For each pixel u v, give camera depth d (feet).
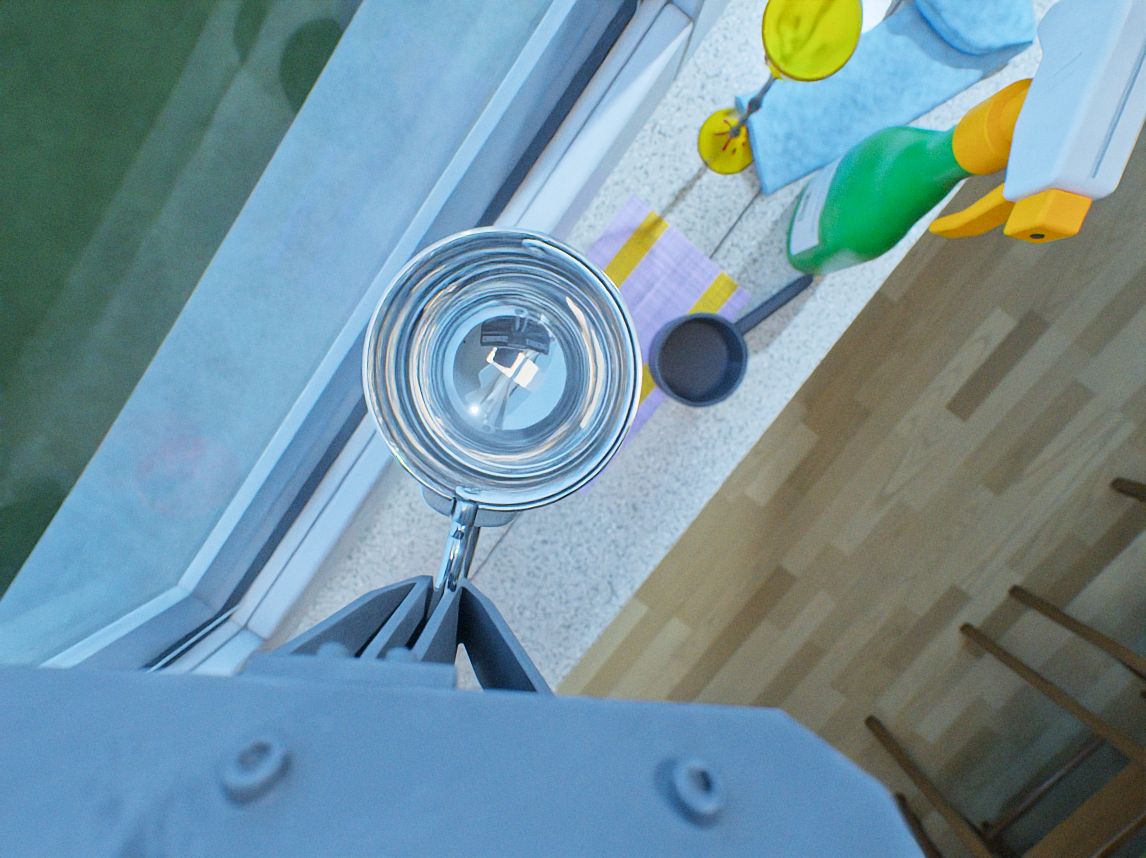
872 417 4.140
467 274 0.368
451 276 0.363
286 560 1.068
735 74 1.248
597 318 0.375
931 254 3.945
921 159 0.847
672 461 1.393
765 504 4.267
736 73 1.248
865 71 1.217
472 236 0.319
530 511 1.423
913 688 4.479
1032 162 0.619
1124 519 4.213
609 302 0.328
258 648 1.080
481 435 0.408
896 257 1.301
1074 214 0.598
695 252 1.308
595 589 1.453
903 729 4.538
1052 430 4.121
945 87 1.221
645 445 1.388
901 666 4.452
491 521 0.339
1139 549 4.247
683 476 1.398
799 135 1.244
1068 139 0.583
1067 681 4.432
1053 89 0.624
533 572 1.449
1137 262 3.923
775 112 1.234
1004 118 0.698
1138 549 4.247
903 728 4.537
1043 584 4.311
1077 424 4.110
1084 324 3.996
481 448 0.401
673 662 4.497
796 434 4.175
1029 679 3.820
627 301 1.330
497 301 0.398
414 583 0.364
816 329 1.333
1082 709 3.520
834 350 4.069
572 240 1.315
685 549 4.341
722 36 1.237
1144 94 0.575
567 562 1.443
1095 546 4.252
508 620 1.473
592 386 0.398
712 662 4.489
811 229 1.141
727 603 4.404
